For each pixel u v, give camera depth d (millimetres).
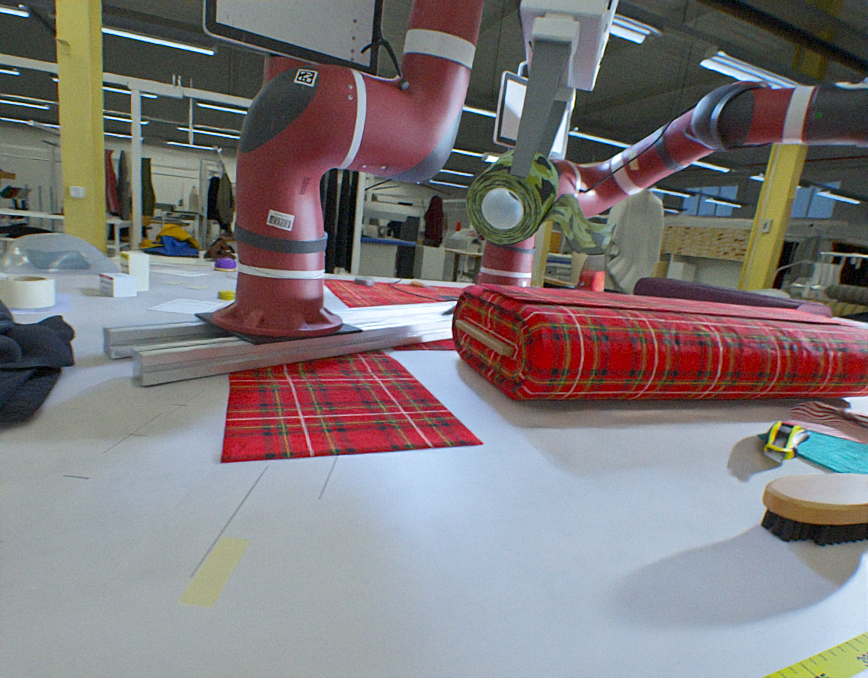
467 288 814
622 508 420
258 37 638
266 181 644
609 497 437
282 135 609
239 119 15440
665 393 689
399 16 12441
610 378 634
